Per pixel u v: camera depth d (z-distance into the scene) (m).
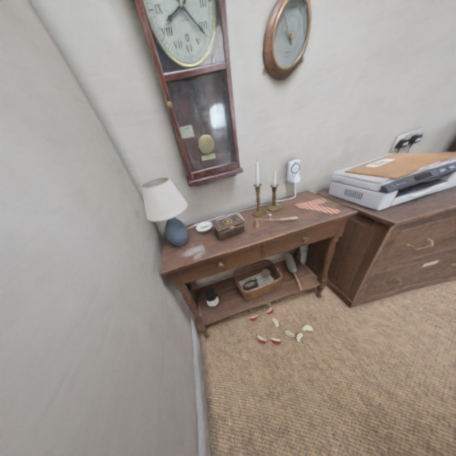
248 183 1.050
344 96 0.935
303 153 1.039
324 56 0.825
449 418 0.867
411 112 1.090
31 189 0.327
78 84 0.660
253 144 0.934
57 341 0.290
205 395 0.987
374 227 0.899
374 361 1.008
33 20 0.564
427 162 0.873
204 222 1.015
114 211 0.583
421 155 0.953
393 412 0.877
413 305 1.213
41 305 0.281
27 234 0.293
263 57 0.761
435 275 1.227
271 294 1.228
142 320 0.552
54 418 0.272
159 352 0.608
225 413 0.933
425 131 1.187
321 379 0.973
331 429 0.852
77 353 0.315
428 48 0.941
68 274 0.337
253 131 0.900
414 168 0.851
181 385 0.729
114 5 0.619
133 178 0.873
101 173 0.581
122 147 0.795
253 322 1.272
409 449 0.813
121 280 0.500
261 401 0.941
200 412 0.846
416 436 0.833
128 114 0.743
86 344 0.335
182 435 0.640
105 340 0.381
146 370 0.503
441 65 1.000
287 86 0.839
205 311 1.212
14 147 0.331
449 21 0.913
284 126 0.928
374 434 0.837
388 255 0.965
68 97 0.560
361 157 1.165
